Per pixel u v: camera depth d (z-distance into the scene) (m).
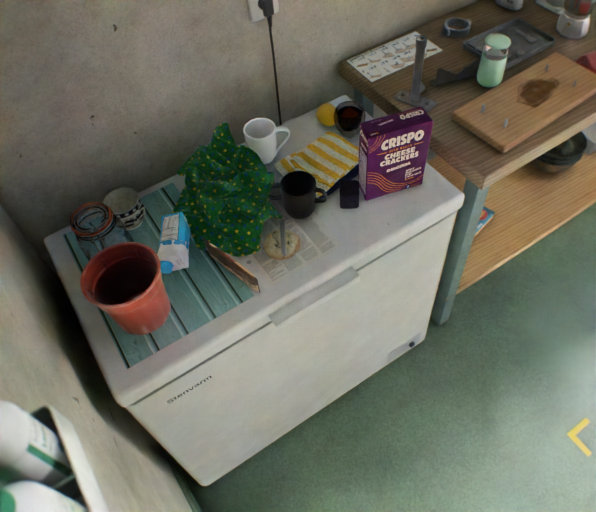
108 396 1.364
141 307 1.074
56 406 0.858
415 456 1.793
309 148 1.447
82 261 1.304
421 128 1.217
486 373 1.952
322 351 1.526
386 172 1.294
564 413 1.842
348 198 1.318
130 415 1.533
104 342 1.165
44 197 1.418
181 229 1.266
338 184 1.382
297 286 1.219
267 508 1.725
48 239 1.356
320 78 1.693
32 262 1.357
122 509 0.887
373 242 1.282
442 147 1.435
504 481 1.724
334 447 1.829
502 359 1.981
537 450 1.775
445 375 1.958
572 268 2.199
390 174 1.304
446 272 1.819
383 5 1.636
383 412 1.890
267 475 1.788
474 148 1.409
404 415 1.879
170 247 1.225
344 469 1.783
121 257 1.146
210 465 1.628
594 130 2.231
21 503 0.385
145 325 1.134
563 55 1.634
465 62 1.638
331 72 1.703
